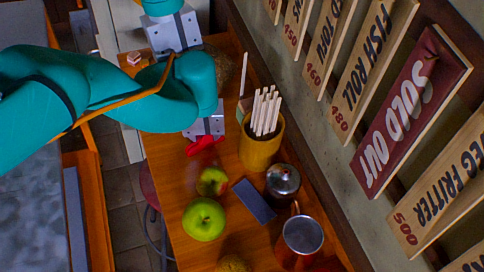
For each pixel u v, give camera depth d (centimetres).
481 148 48.8
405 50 60.8
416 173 65.4
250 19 116.6
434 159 56.3
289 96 104.2
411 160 65.7
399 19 56.3
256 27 113.8
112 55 146.9
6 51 61.2
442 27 51.0
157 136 111.8
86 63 67.7
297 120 103.2
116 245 190.4
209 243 97.3
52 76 56.7
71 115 58.5
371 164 68.9
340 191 91.1
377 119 64.5
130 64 124.3
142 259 187.6
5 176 101.9
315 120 93.8
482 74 47.3
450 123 56.1
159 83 75.3
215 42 131.1
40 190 100.5
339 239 93.0
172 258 163.6
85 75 66.8
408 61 55.3
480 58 47.0
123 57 125.7
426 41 51.6
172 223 99.3
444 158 54.6
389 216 69.2
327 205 94.3
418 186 60.6
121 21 137.1
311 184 99.9
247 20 119.0
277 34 101.8
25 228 95.5
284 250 89.8
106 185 205.5
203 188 98.8
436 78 51.5
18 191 100.0
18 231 95.0
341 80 72.9
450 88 50.0
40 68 56.8
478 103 48.8
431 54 51.3
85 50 176.7
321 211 98.9
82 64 67.0
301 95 97.5
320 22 75.0
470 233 57.8
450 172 54.2
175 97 79.8
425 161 62.7
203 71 83.4
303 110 98.5
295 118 104.1
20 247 93.2
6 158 54.9
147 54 126.9
